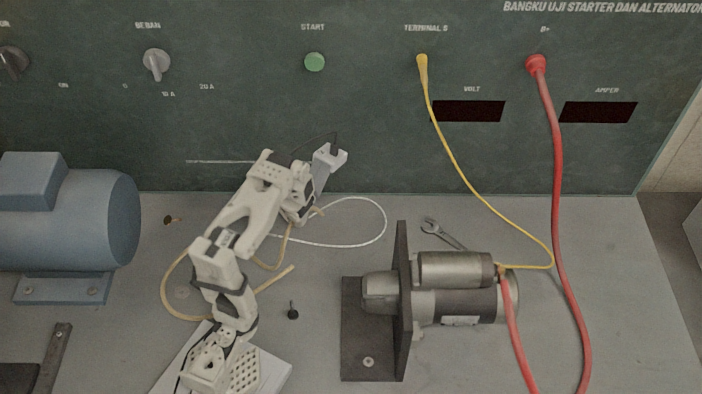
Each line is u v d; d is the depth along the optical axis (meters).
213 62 0.832
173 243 0.999
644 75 0.849
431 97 0.883
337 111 0.905
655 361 0.876
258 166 0.752
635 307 0.932
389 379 0.844
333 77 0.853
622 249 1.001
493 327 0.908
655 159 0.990
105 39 0.802
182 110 0.904
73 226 0.821
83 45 0.810
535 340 0.895
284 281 0.955
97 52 0.819
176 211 1.041
